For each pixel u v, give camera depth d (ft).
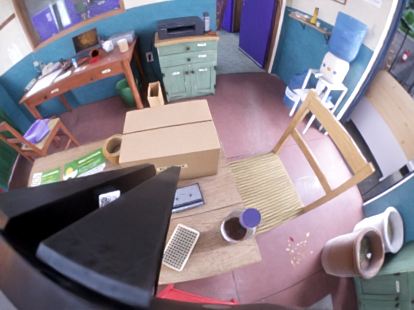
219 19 10.570
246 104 5.879
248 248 1.281
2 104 3.821
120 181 0.213
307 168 4.277
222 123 5.354
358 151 1.271
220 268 1.193
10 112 4.415
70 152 1.961
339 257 2.118
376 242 1.764
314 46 4.203
